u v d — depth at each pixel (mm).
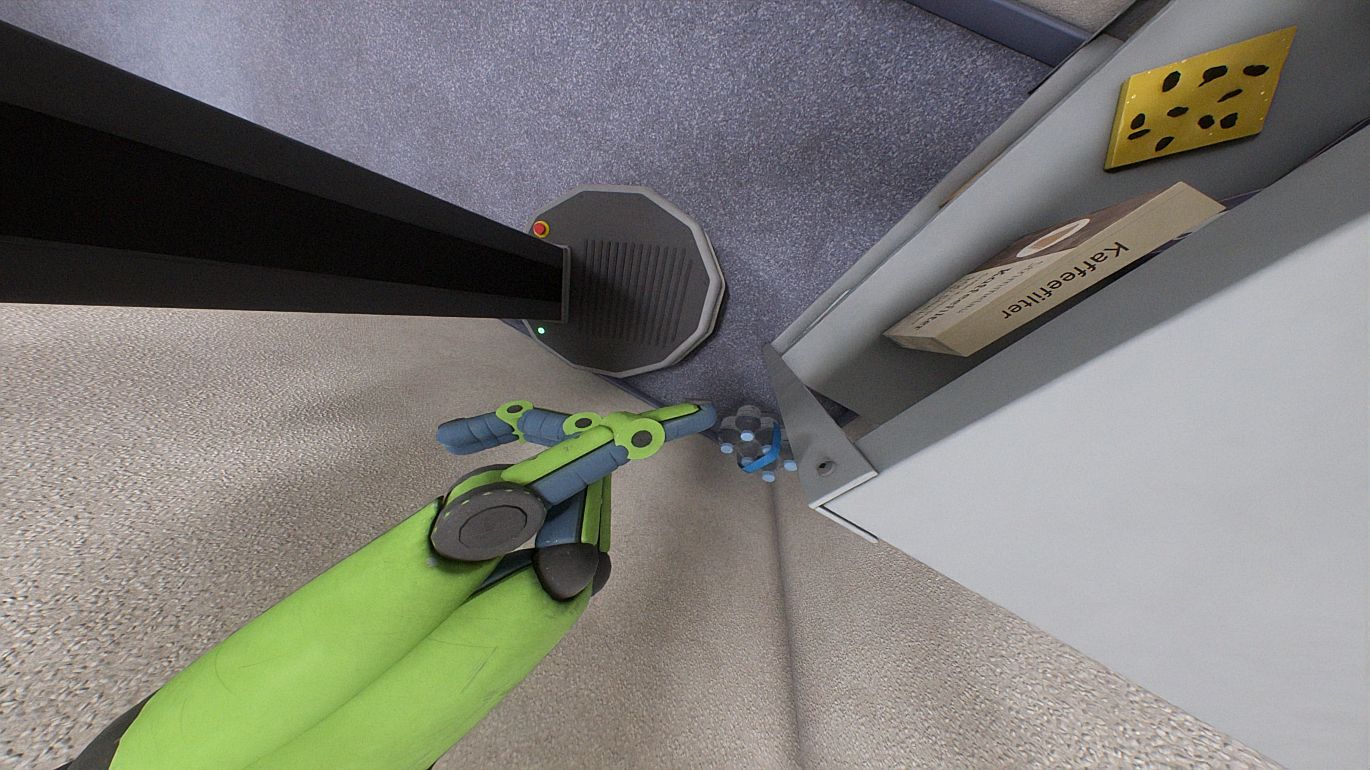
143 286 239
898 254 368
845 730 333
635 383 1090
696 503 675
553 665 315
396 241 384
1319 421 61
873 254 657
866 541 504
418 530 54
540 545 70
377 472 404
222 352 452
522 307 623
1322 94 246
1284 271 54
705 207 796
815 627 457
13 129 184
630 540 501
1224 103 256
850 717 339
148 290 241
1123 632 91
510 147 878
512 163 895
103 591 229
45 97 189
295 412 423
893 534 100
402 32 835
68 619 213
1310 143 256
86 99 200
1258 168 269
